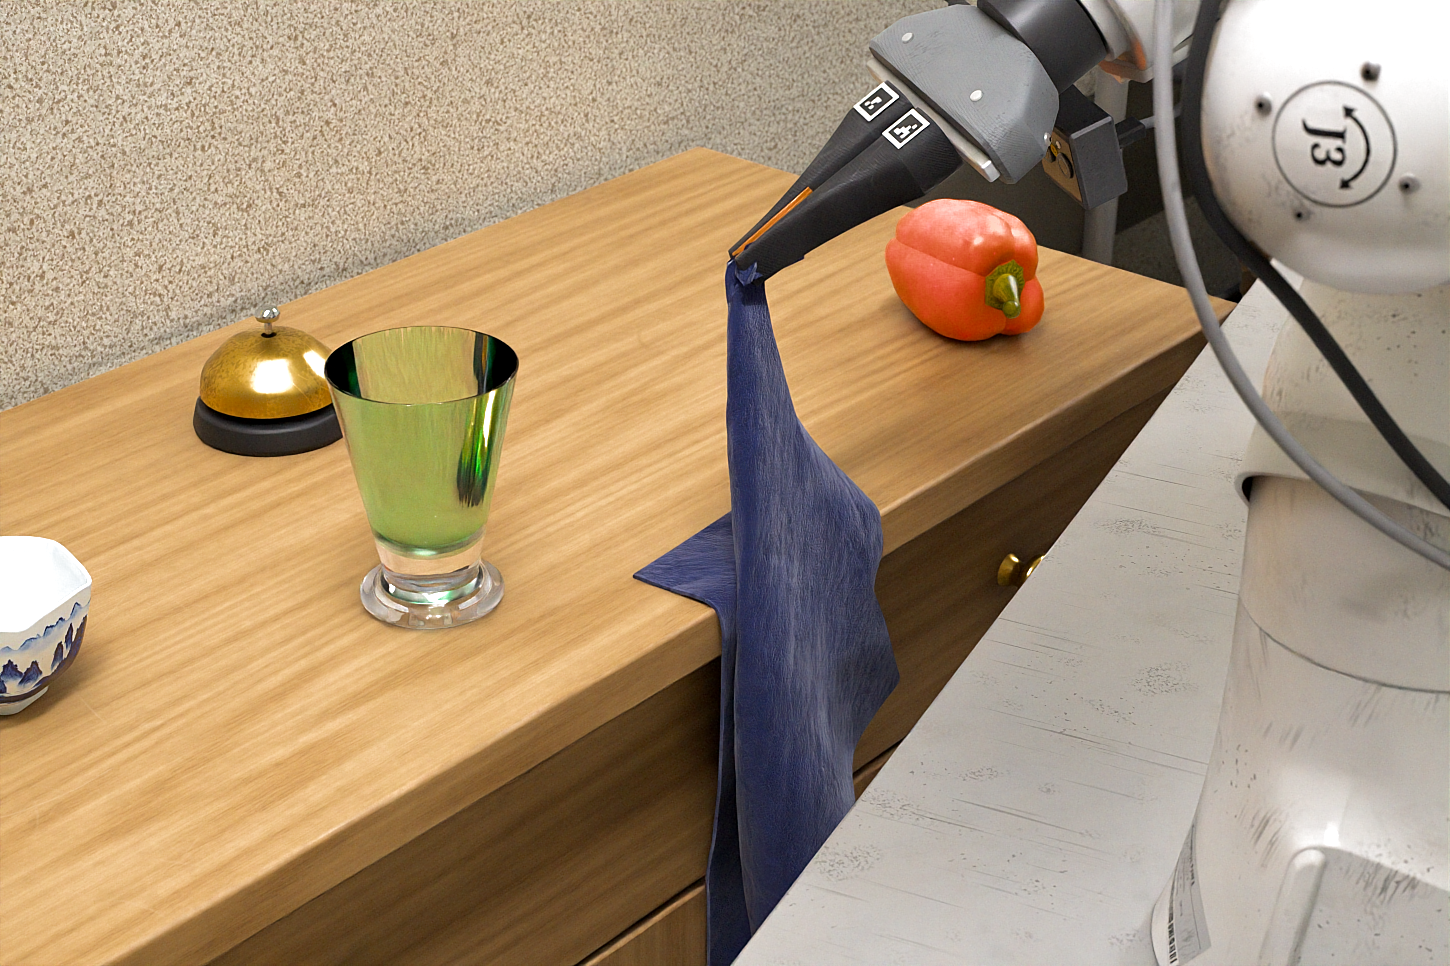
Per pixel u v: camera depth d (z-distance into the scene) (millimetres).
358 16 1457
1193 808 957
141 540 1193
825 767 1185
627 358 1389
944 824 945
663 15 1668
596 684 1087
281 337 1286
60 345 1361
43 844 971
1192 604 1097
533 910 1130
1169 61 654
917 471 1268
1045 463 1375
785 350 1401
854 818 948
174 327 1420
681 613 1137
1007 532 1366
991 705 1021
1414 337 755
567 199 1611
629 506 1230
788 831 1171
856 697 1234
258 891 959
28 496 1233
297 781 1012
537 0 1569
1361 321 769
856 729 1244
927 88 1105
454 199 1566
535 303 1457
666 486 1250
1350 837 786
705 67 1719
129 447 1283
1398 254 643
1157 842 937
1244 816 819
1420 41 618
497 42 1553
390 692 1074
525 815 1103
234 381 1269
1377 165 628
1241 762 821
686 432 1306
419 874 1058
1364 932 795
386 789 1008
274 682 1080
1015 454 1313
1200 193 673
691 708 1179
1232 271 2442
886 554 1243
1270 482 781
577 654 1104
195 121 1387
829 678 1203
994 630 1075
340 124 1472
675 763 1183
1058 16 1090
